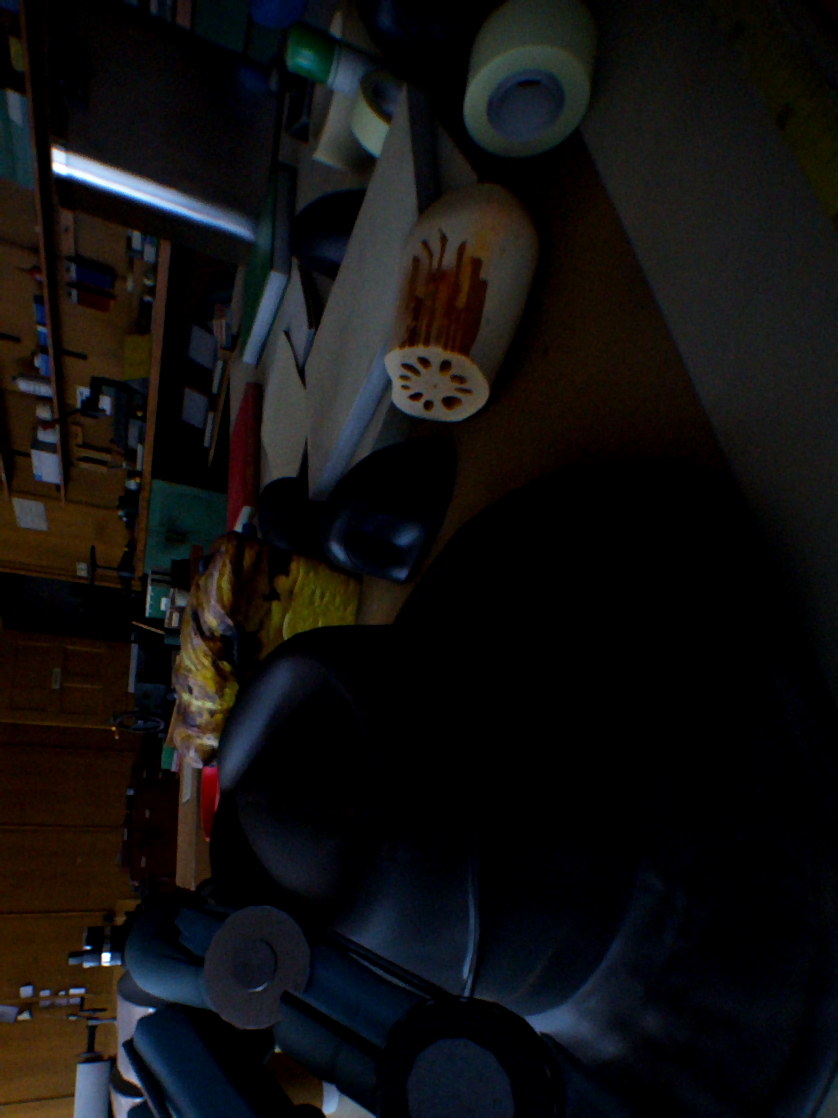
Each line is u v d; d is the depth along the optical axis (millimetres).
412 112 366
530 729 208
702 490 195
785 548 181
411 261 289
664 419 224
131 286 2938
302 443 642
